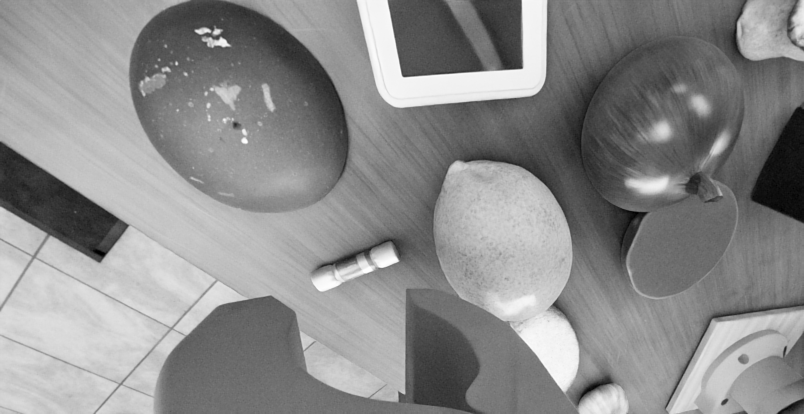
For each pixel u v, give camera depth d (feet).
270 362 0.234
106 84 0.445
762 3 0.557
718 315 1.147
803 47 0.493
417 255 0.737
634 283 0.810
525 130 0.636
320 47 0.488
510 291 0.590
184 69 0.401
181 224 0.580
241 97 0.428
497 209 0.522
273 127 0.459
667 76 0.457
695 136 0.482
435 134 0.601
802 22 0.479
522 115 0.618
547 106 0.619
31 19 0.386
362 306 0.779
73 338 2.966
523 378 0.270
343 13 0.471
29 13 0.382
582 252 0.843
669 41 0.471
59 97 0.438
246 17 0.421
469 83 0.485
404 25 0.430
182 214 0.571
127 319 3.003
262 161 0.478
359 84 0.528
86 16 0.400
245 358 0.235
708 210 0.732
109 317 2.947
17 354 2.904
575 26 0.552
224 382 0.211
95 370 3.212
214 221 0.592
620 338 1.087
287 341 0.261
